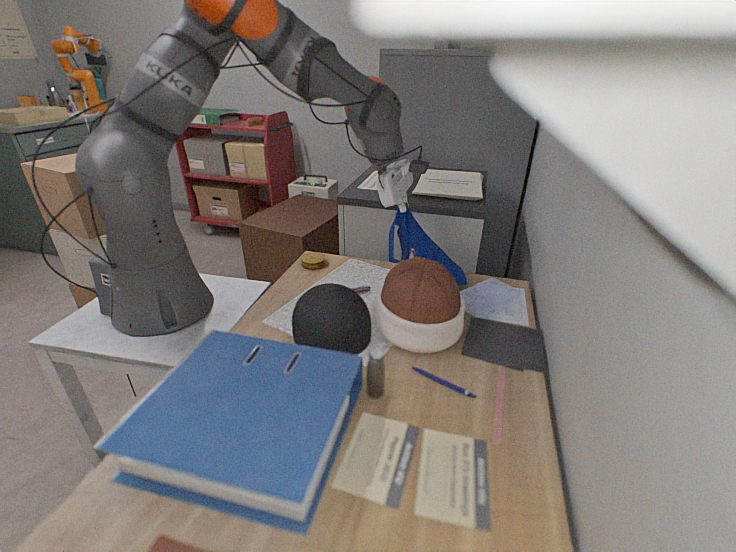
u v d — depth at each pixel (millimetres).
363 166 3076
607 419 509
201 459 547
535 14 107
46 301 2372
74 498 576
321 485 592
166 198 855
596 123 224
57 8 3136
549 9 106
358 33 2654
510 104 1485
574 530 569
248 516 552
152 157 821
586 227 717
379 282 1115
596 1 103
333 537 532
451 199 1248
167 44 789
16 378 1822
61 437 1550
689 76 204
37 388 1770
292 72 866
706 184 225
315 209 2533
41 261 2812
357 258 1253
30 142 2573
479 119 1537
